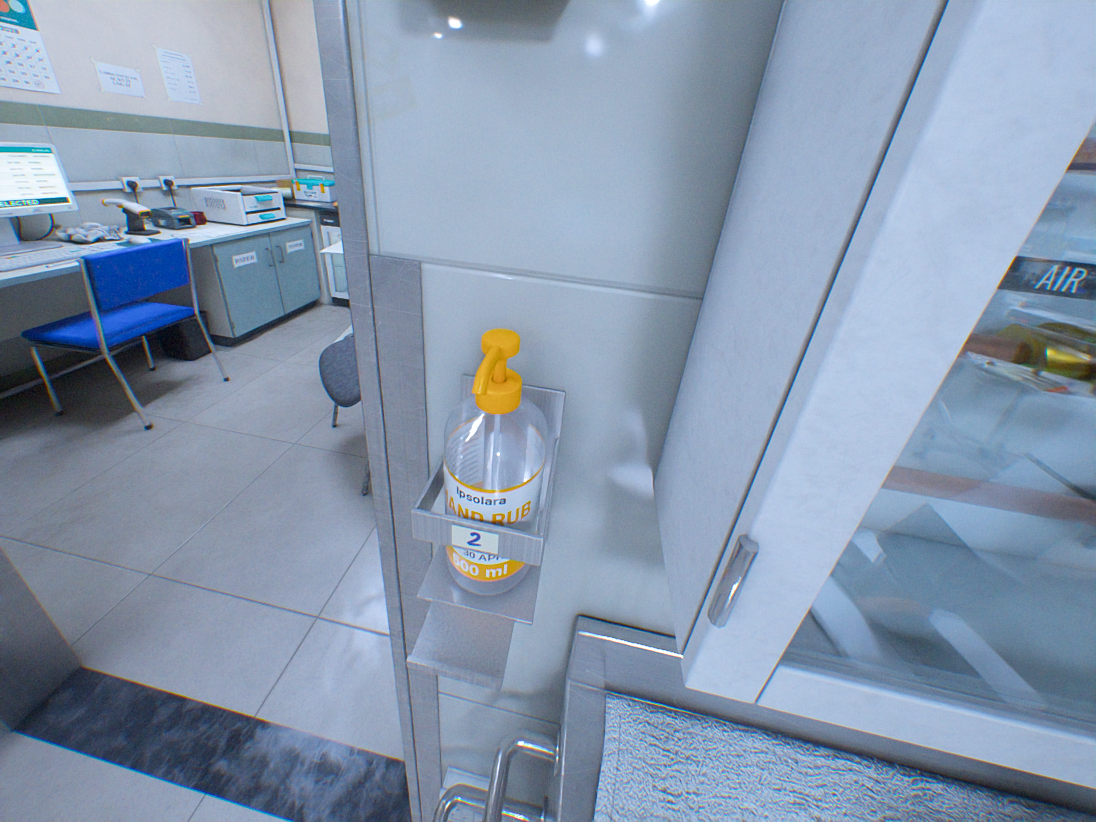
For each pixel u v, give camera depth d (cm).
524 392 28.8
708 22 19.0
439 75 21.9
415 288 27.1
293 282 282.6
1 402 181.8
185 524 134.5
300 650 104.5
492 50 21.0
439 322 28.1
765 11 18.5
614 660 37.1
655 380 27.0
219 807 79.2
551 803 40.7
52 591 112.2
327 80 22.6
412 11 20.9
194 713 91.4
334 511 144.3
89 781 80.8
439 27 21.0
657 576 34.4
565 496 32.5
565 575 36.3
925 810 33.1
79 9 194.0
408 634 44.3
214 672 98.7
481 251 25.5
